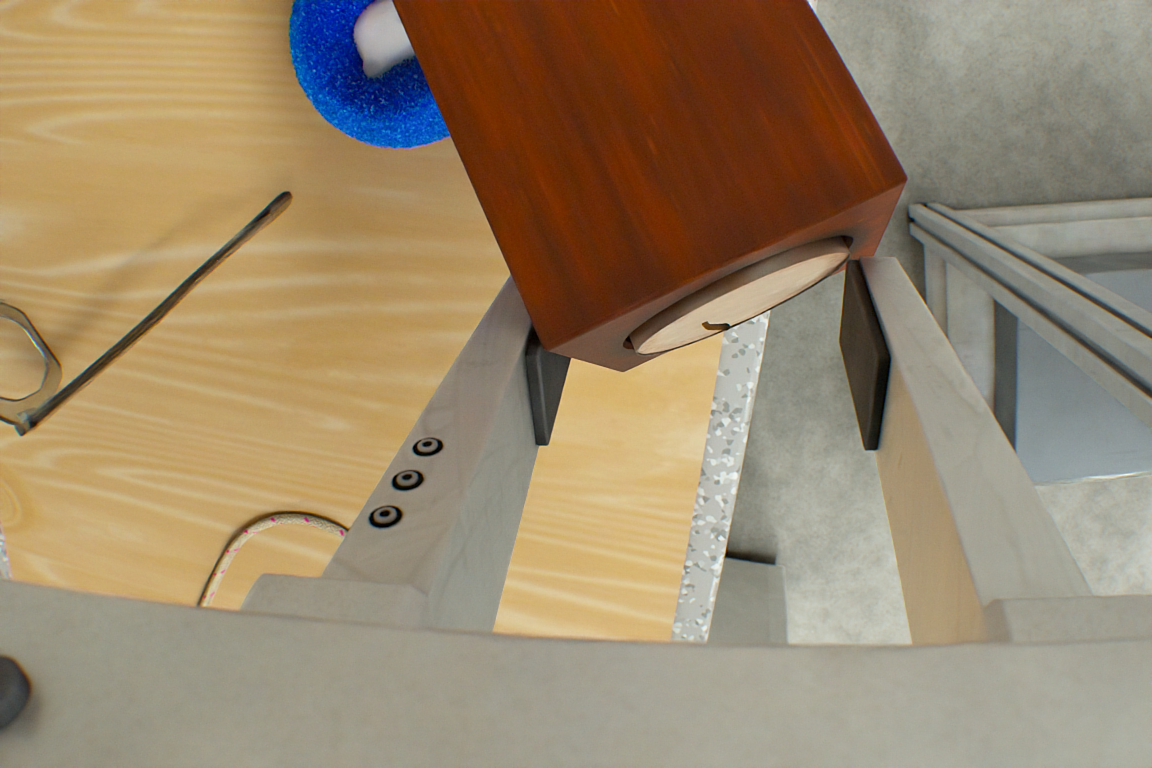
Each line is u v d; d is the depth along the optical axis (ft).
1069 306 1.738
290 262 0.994
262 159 0.963
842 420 4.002
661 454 0.985
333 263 0.985
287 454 1.073
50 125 0.998
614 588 1.048
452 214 0.944
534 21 0.409
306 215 0.974
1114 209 3.086
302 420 1.054
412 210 0.950
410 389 1.015
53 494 1.174
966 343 3.316
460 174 0.929
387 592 0.249
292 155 0.955
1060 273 2.011
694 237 0.385
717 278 0.401
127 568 1.187
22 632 0.176
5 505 1.203
